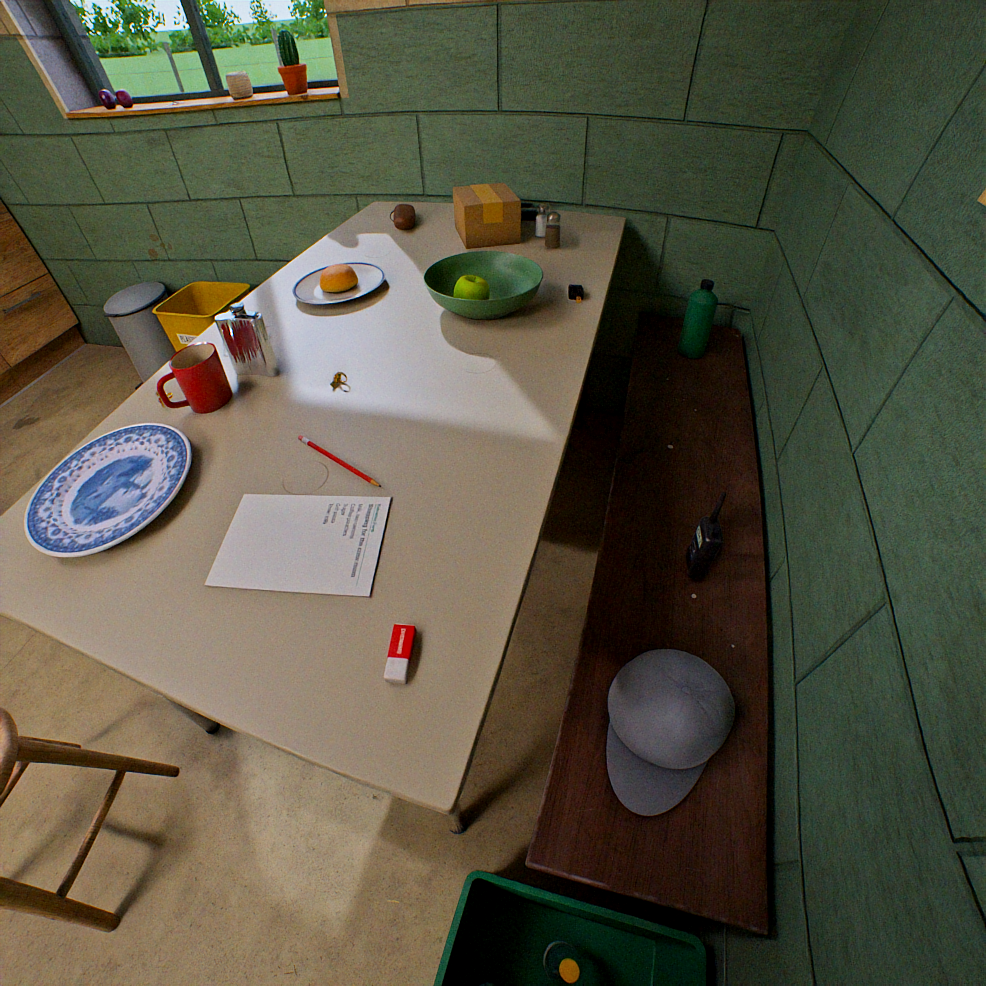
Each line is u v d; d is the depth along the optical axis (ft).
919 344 1.753
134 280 6.991
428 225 4.407
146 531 2.116
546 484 2.199
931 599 1.446
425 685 1.631
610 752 2.283
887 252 2.094
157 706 3.981
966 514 1.367
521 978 2.717
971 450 1.394
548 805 2.175
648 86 3.667
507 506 2.127
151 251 6.487
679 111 3.726
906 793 1.359
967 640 1.269
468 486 2.211
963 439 1.436
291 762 3.687
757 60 3.335
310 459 2.371
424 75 4.084
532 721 3.863
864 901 1.422
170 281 6.806
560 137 4.170
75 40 5.153
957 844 1.169
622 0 3.328
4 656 4.300
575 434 6.045
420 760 1.469
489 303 2.882
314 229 5.594
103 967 2.813
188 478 2.330
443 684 1.632
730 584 2.902
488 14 3.621
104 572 1.971
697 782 2.188
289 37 4.220
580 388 2.646
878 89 2.467
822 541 2.356
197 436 2.539
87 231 6.539
